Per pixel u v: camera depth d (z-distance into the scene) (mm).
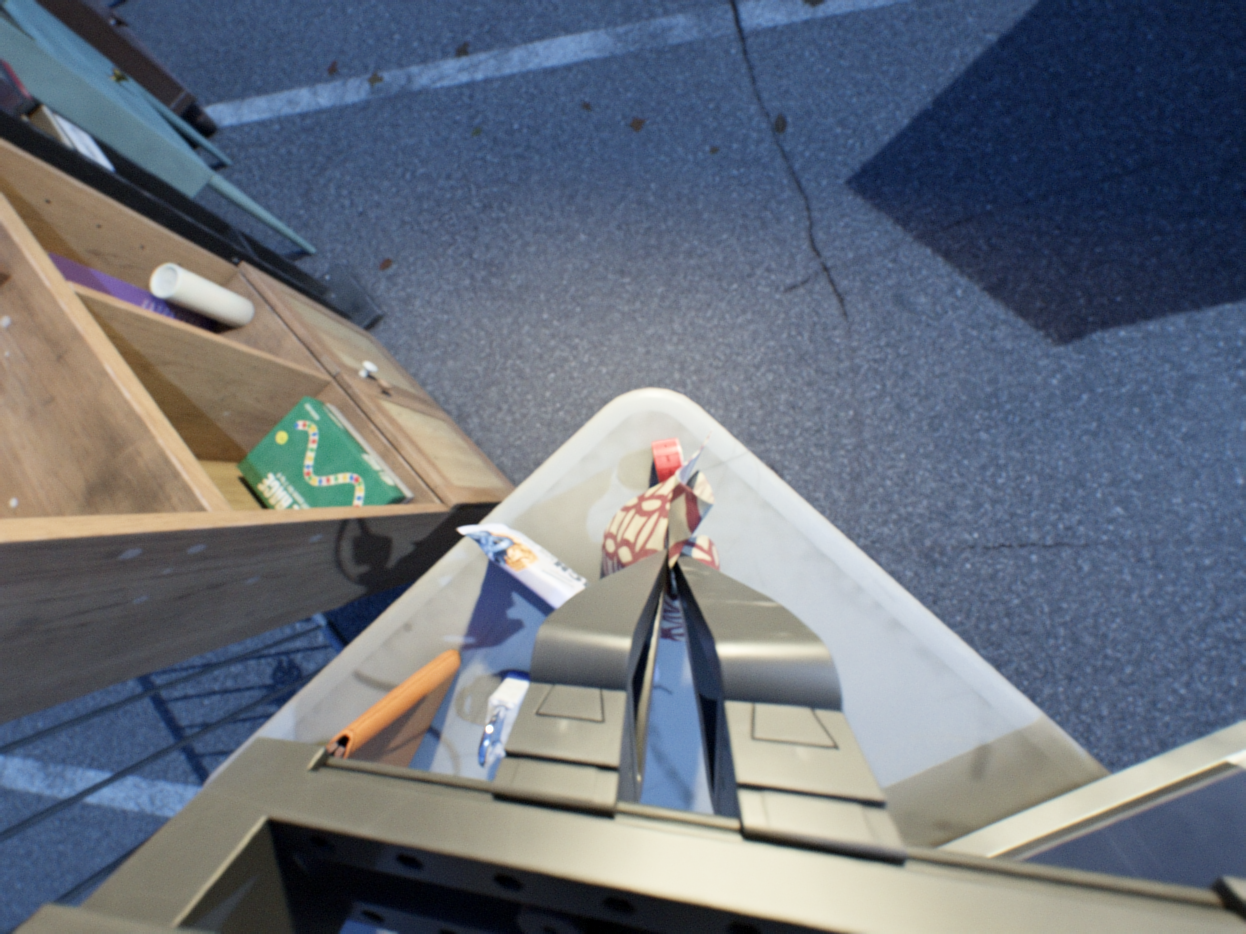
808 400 962
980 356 909
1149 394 847
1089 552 837
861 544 911
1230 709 773
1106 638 817
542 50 1192
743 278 1020
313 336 731
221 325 745
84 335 351
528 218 1142
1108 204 897
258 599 427
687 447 271
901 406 926
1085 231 899
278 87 1356
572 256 1107
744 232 1031
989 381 901
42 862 1199
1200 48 897
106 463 330
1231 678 777
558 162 1144
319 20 1356
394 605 298
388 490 587
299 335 716
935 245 950
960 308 926
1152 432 839
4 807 1243
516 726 59
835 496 931
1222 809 171
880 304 957
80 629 283
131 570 274
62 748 1229
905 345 938
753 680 59
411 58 1273
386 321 1188
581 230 1110
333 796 52
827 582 248
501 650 278
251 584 394
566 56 1176
